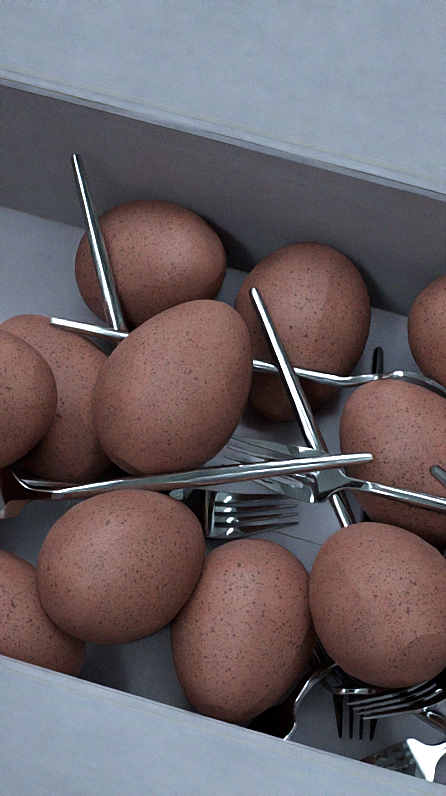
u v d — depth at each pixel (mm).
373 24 827
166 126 843
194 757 714
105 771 701
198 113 840
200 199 888
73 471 850
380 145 831
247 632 798
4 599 801
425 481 828
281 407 872
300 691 821
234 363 816
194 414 806
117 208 886
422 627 770
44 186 918
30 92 851
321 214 869
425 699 794
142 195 900
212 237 868
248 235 903
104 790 693
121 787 695
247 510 878
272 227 891
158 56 841
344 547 795
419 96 827
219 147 846
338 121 832
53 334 855
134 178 889
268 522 880
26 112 866
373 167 832
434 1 823
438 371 846
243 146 839
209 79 838
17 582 808
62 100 849
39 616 805
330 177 841
